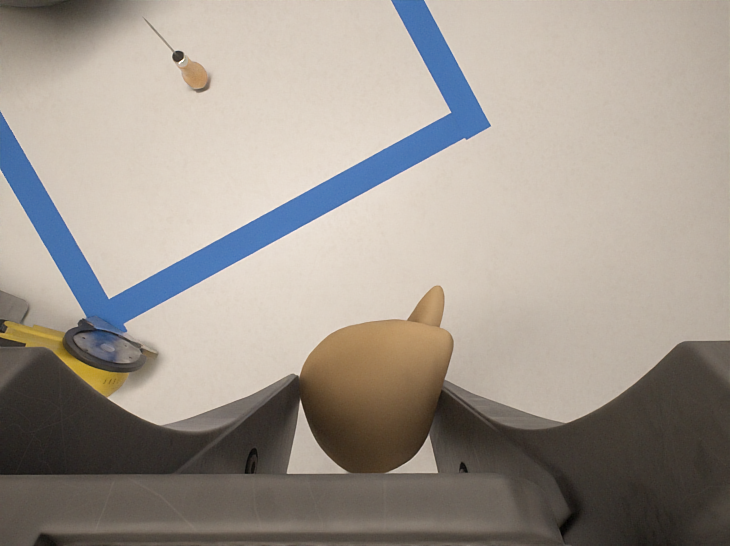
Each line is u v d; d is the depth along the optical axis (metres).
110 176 0.405
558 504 0.051
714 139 0.416
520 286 0.420
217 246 0.411
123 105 0.402
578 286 0.421
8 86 0.399
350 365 0.111
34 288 0.409
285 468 0.120
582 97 0.411
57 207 0.406
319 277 0.415
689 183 0.418
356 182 0.411
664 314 0.424
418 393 0.103
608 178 0.416
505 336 0.422
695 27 0.410
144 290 0.411
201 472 0.061
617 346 0.425
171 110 0.404
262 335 0.416
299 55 0.403
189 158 0.406
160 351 0.415
